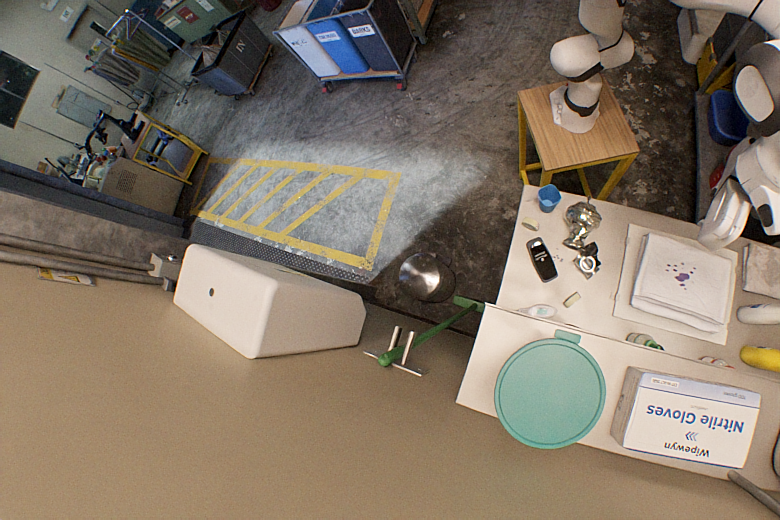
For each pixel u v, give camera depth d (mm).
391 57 1975
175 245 752
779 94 175
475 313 1782
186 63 4529
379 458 272
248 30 2713
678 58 1503
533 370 350
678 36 1515
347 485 216
